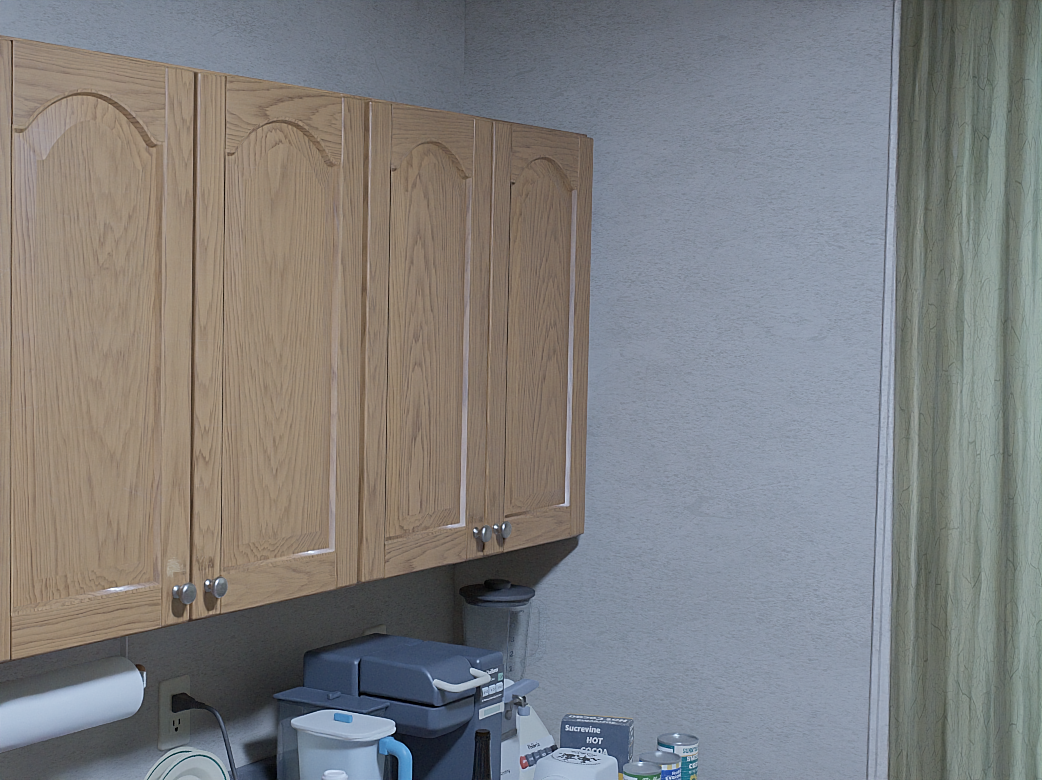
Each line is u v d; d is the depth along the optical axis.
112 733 2.714
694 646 3.227
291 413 2.542
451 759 2.920
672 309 3.220
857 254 3.025
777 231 3.103
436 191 2.825
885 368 2.980
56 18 2.541
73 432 2.181
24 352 2.112
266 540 2.509
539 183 3.094
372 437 2.710
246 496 2.467
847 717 3.072
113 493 2.245
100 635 2.237
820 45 3.044
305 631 3.109
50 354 2.142
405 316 2.770
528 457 3.111
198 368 2.367
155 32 2.714
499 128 2.972
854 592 3.055
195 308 2.359
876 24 2.989
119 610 2.264
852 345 3.037
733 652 3.185
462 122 2.876
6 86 2.060
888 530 2.986
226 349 2.425
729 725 3.196
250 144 2.444
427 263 2.814
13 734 2.226
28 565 2.133
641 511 3.273
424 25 3.321
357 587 3.233
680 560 3.234
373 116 2.670
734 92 3.135
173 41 2.748
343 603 3.200
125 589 2.275
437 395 2.858
